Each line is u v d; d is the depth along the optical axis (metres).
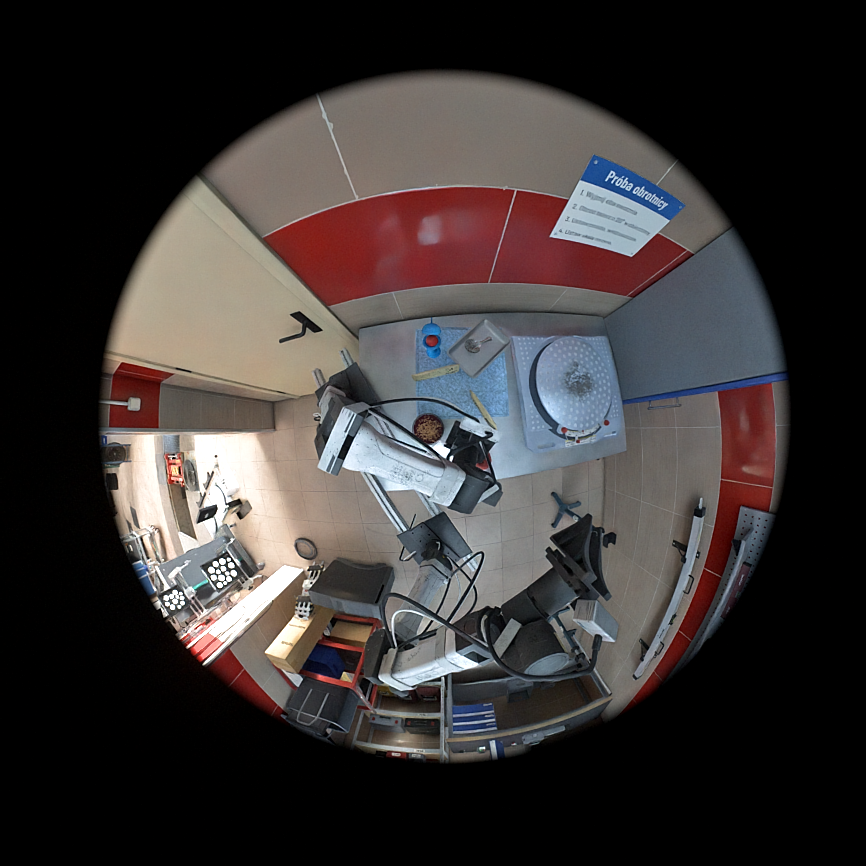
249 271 0.285
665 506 0.840
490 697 1.145
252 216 0.171
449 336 0.671
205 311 0.319
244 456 1.536
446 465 0.296
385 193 0.223
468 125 0.116
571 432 0.627
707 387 0.311
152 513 1.443
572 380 0.617
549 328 0.678
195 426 0.755
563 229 0.304
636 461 1.144
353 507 1.517
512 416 0.659
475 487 0.310
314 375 0.636
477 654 0.186
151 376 0.418
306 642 0.802
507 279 0.505
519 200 0.249
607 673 0.770
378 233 0.310
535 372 0.645
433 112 0.096
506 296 0.595
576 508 1.513
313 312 0.529
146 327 0.213
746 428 0.352
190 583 0.643
